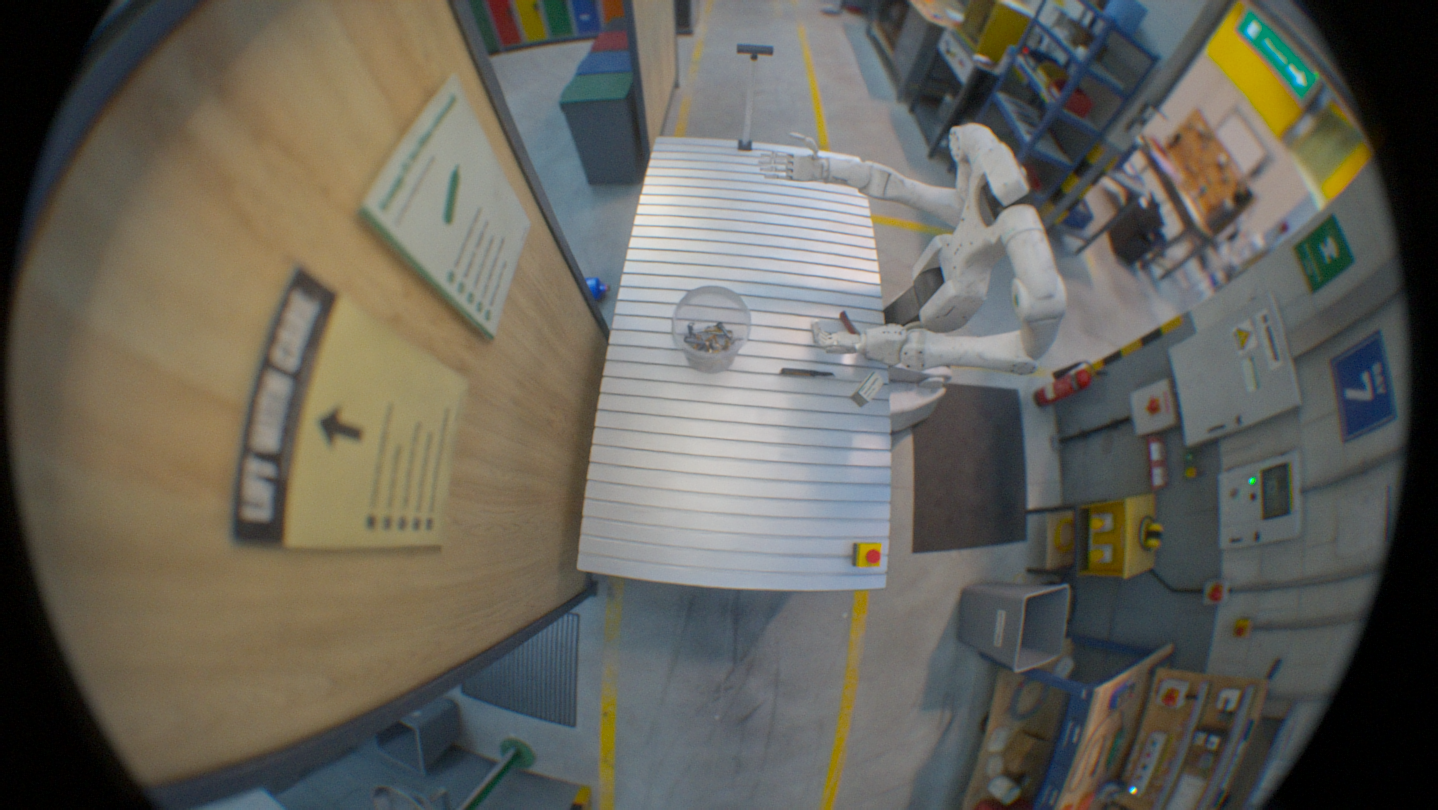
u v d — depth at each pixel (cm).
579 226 227.8
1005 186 59.9
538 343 102.2
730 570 103.2
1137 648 82.8
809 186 145.0
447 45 42.1
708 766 134.9
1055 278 58.2
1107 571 110.3
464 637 62.6
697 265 133.4
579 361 137.7
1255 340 49.7
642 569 101.9
